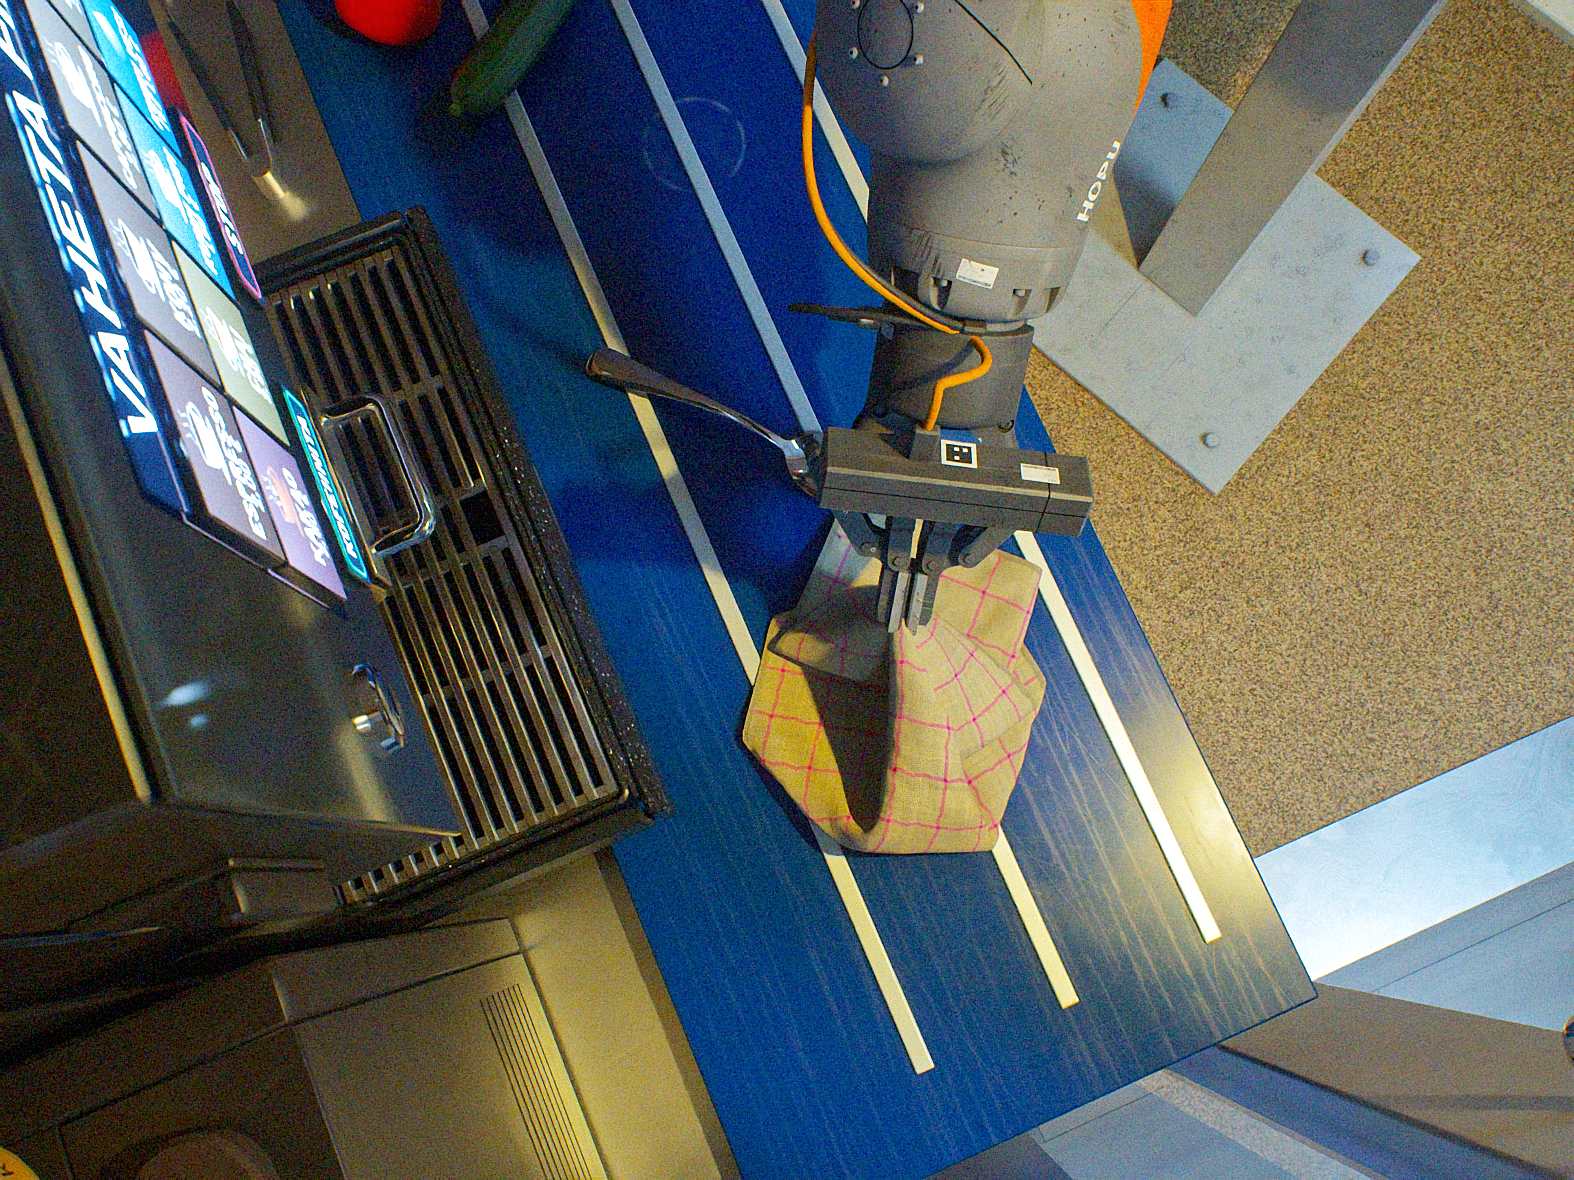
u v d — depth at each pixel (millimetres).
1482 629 1774
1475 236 1878
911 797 753
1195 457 1803
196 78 922
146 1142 416
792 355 866
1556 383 1838
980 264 618
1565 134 1907
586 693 674
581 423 856
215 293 373
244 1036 422
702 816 811
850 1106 780
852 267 619
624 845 807
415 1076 517
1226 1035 789
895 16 548
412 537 521
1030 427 857
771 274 876
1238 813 1727
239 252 429
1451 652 1768
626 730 670
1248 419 1813
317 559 362
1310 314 1842
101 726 220
